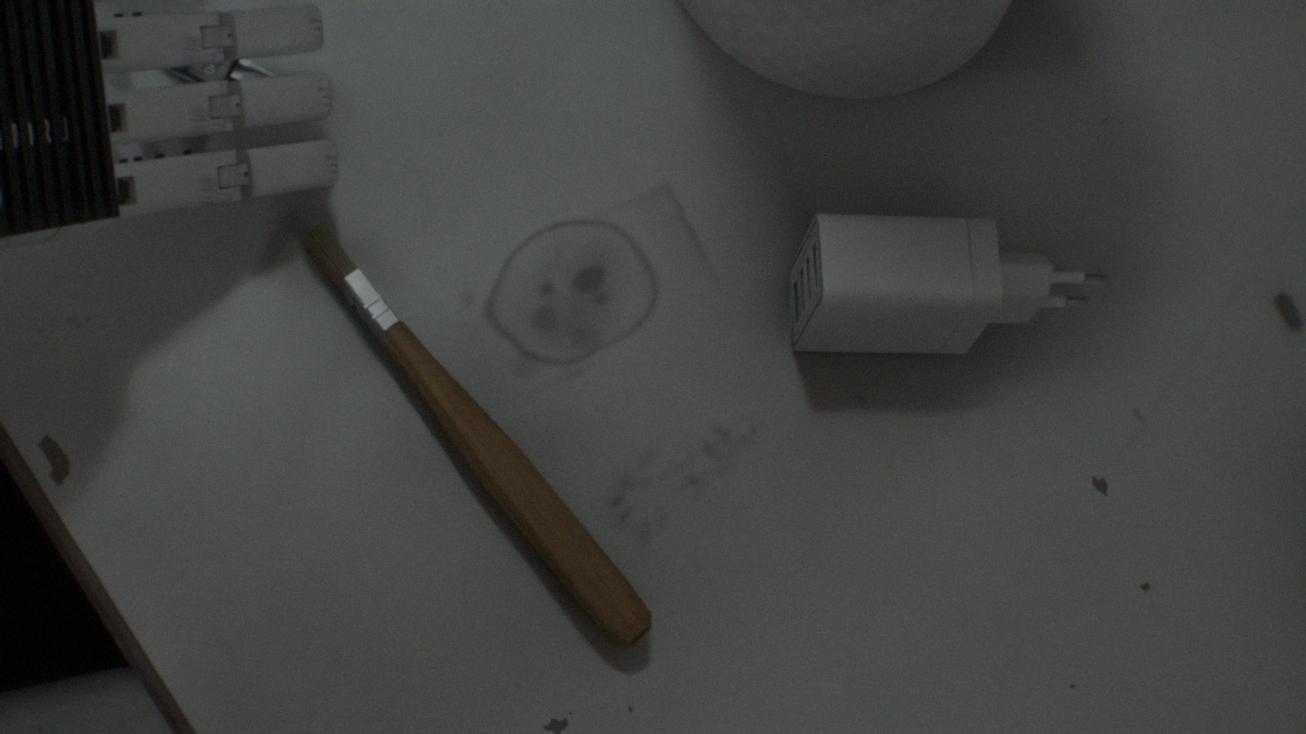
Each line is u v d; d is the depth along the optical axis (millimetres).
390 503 655
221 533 645
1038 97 729
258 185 646
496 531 656
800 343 677
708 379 681
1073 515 682
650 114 708
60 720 1064
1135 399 697
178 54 625
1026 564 674
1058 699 661
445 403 651
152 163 619
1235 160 731
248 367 663
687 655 651
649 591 656
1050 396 694
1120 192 721
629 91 710
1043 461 686
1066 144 724
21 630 1451
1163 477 690
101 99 587
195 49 629
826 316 656
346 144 691
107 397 654
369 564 648
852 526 671
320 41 654
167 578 638
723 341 685
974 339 678
